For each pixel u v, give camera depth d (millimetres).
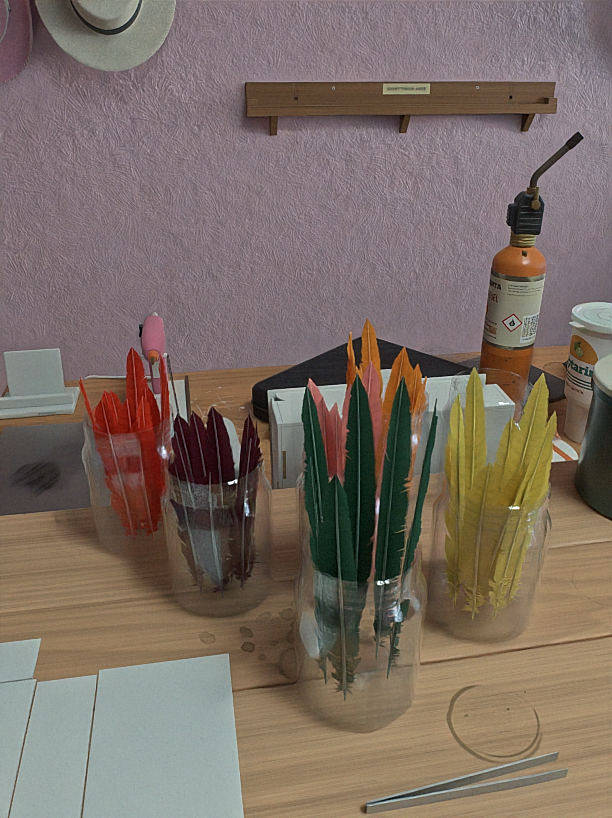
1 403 1109
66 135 1742
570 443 1043
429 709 435
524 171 1993
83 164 1781
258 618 506
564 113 1934
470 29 1789
